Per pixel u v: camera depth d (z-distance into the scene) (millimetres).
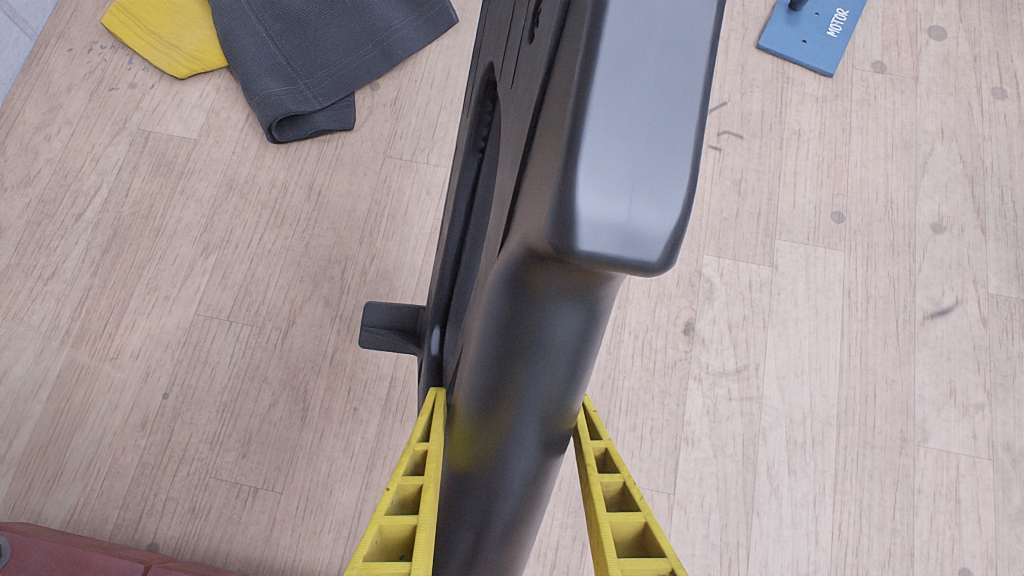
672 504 360
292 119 440
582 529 356
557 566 350
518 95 147
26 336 397
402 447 372
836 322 392
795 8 459
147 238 418
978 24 462
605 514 131
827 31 456
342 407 380
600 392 381
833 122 438
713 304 397
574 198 107
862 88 446
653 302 398
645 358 387
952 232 410
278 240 416
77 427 379
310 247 414
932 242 408
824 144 432
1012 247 406
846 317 393
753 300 398
